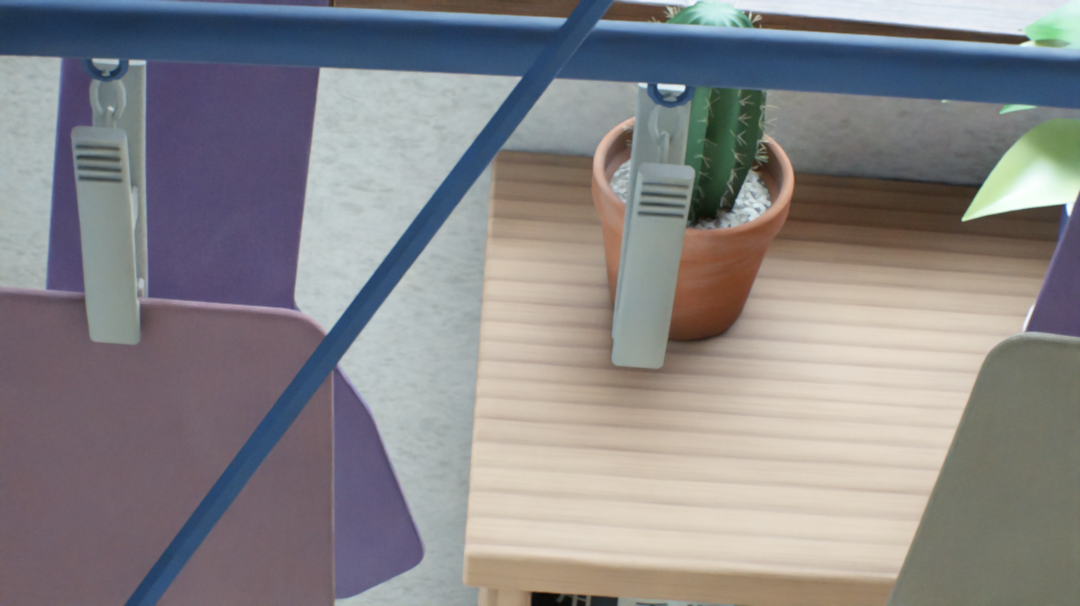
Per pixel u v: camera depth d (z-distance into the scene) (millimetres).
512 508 1083
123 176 507
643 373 1150
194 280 765
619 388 1142
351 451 810
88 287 531
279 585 599
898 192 1259
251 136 728
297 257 759
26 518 588
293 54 494
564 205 1233
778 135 1255
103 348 552
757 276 1205
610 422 1125
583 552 1067
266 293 767
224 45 493
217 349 551
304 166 735
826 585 1068
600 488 1095
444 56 494
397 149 1268
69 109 724
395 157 1271
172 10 491
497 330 1164
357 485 820
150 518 586
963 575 596
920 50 494
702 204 1128
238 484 363
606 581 1070
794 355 1166
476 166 356
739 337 1172
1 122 1263
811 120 1248
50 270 764
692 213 1129
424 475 1420
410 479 1422
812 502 1097
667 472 1105
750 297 1193
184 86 717
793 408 1140
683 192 502
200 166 736
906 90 498
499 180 1244
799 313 1187
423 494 1430
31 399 563
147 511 585
